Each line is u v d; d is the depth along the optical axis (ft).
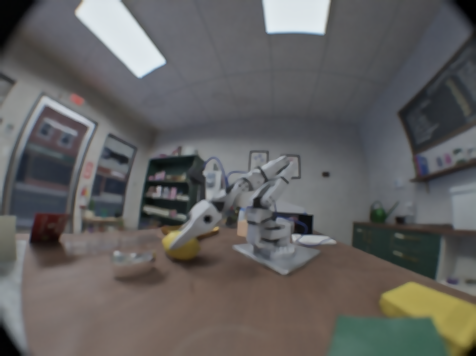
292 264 0.646
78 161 3.574
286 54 3.072
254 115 6.805
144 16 1.364
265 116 6.789
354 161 5.312
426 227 1.327
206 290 0.400
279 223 0.904
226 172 6.673
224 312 0.293
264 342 0.184
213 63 3.656
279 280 0.518
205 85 4.768
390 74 2.180
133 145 7.201
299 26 1.977
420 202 2.002
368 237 3.529
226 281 0.489
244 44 2.879
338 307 0.273
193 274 0.504
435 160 1.438
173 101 5.650
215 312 0.287
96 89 3.412
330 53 2.572
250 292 0.419
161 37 2.264
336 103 4.735
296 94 4.862
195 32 2.350
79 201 3.614
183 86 4.719
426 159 1.731
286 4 1.411
